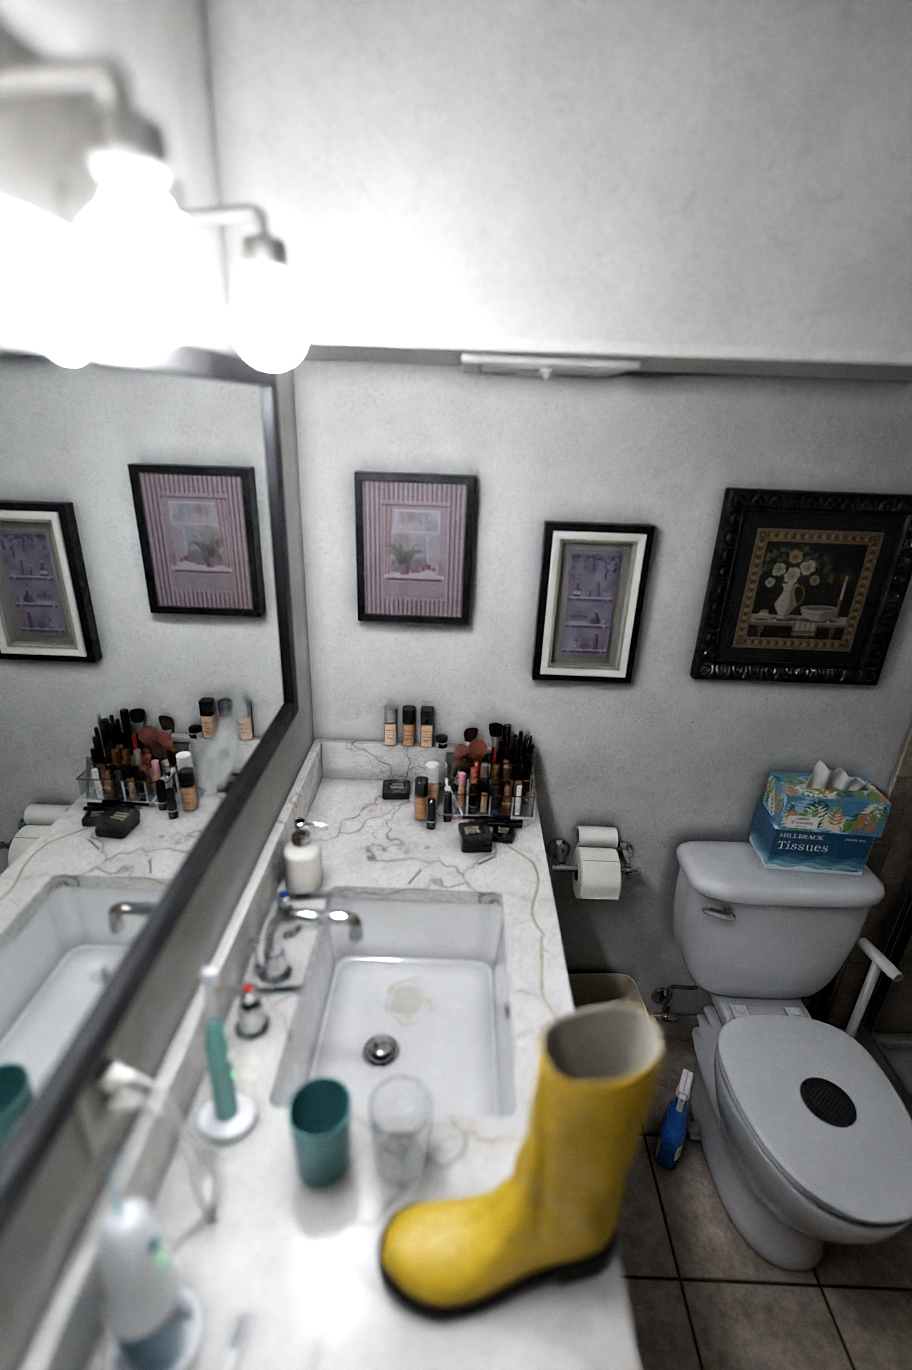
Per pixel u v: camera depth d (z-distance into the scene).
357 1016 1.191
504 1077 1.032
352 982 1.262
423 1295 0.658
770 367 1.080
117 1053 0.694
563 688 1.544
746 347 0.946
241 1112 0.832
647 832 1.701
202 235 0.830
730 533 1.366
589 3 0.801
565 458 1.340
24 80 0.391
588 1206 0.640
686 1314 1.380
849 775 1.621
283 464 1.243
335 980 1.264
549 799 1.667
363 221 0.895
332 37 0.819
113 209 0.398
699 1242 1.502
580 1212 0.643
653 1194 1.592
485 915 1.286
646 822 1.689
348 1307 0.669
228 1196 0.759
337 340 0.953
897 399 1.284
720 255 0.902
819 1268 1.463
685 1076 1.593
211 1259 0.703
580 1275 0.690
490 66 0.827
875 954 1.581
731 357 0.951
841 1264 1.471
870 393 1.281
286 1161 0.797
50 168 0.494
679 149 0.856
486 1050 1.136
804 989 1.646
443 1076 1.089
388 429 1.326
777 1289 1.425
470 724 1.587
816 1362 1.316
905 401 1.285
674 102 0.837
